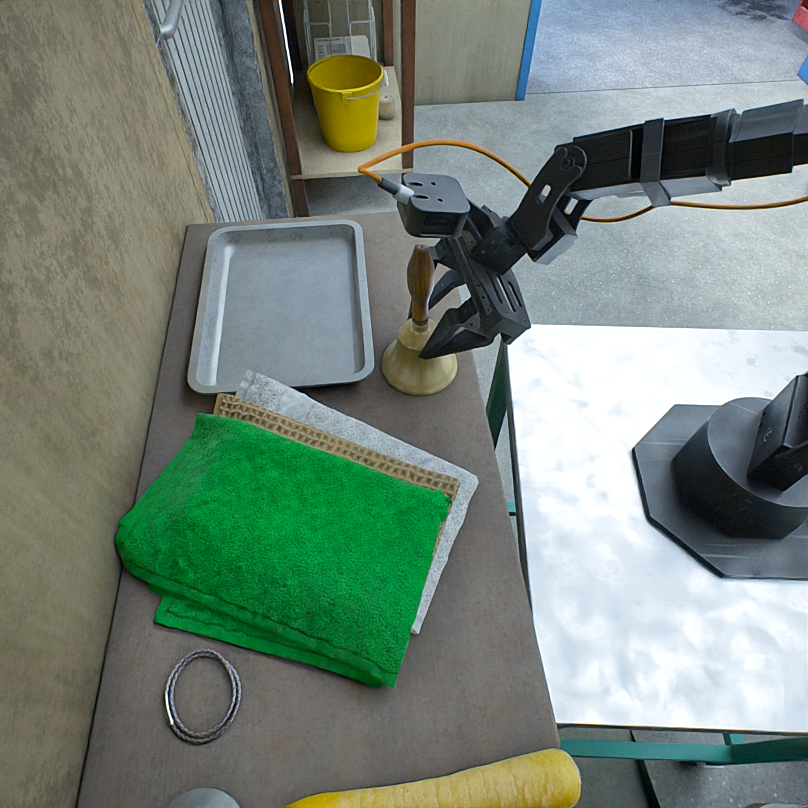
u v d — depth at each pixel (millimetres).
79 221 454
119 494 483
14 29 386
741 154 348
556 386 679
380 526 451
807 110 341
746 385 680
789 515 513
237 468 481
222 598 438
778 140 332
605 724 473
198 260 693
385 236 720
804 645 509
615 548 562
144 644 436
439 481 479
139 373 547
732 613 526
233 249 698
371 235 721
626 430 643
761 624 520
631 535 570
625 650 507
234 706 412
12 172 370
